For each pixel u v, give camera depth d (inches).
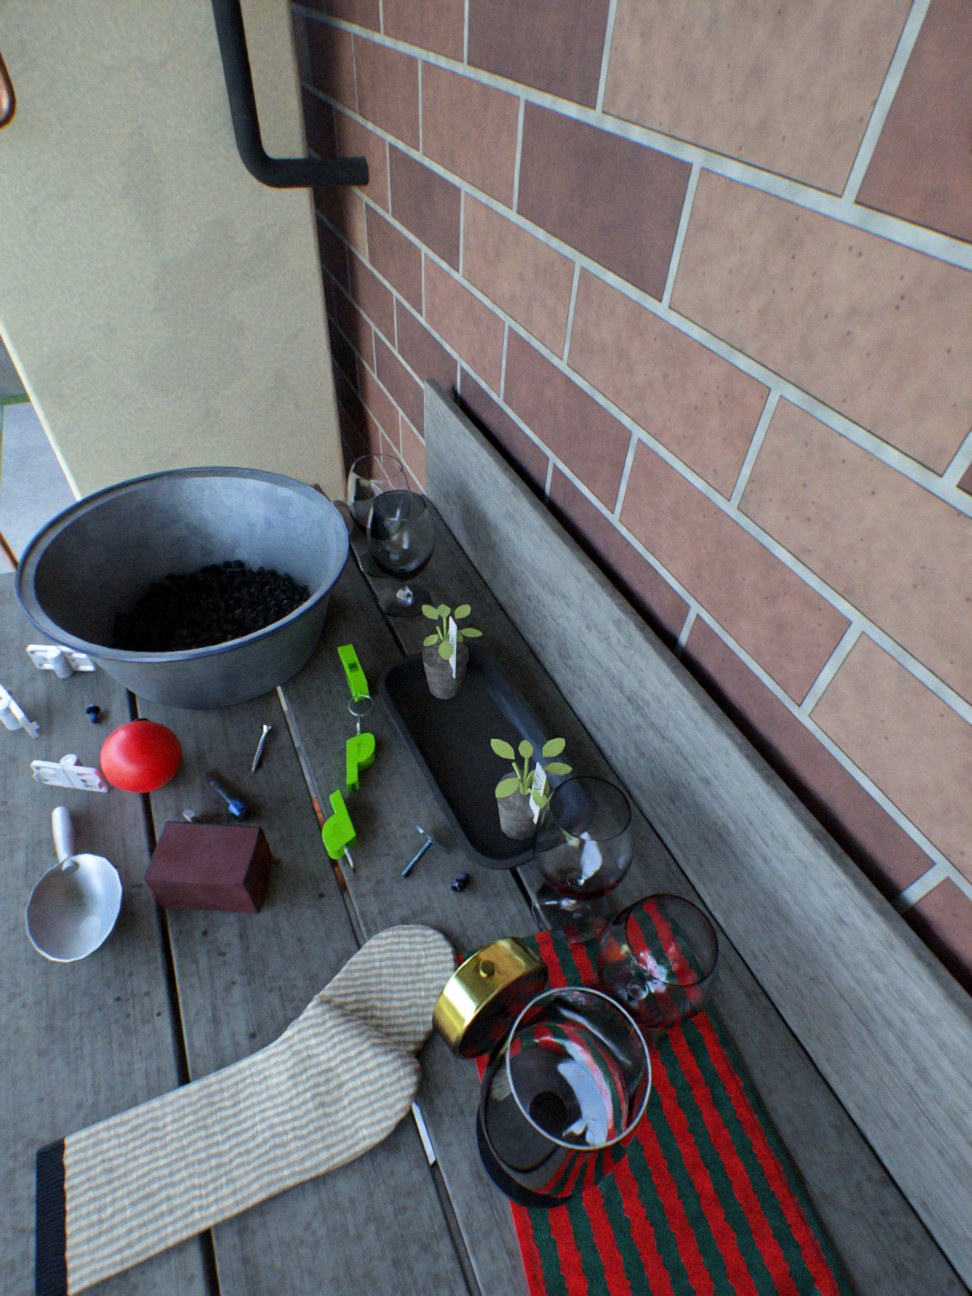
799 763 18.28
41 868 21.45
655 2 15.71
